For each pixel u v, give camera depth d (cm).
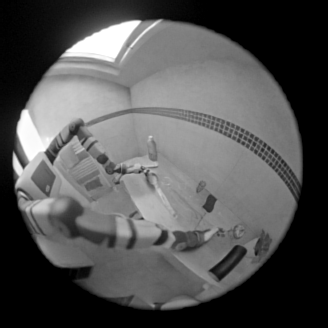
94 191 109.1
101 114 70.9
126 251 67.0
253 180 19.5
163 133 62.3
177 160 62.9
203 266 13.7
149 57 18.5
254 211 18.4
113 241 9.2
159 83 38.7
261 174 15.4
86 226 7.5
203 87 22.3
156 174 60.4
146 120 73.9
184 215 37.4
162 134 64.0
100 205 120.1
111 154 108.0
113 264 44.8
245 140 19.1
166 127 56.2
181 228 32.3
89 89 42.6
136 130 106.3
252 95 7.8
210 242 23.3
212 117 27.4
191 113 35.3
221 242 21.2
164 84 36.7
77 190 91.7
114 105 74.1
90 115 62.7
